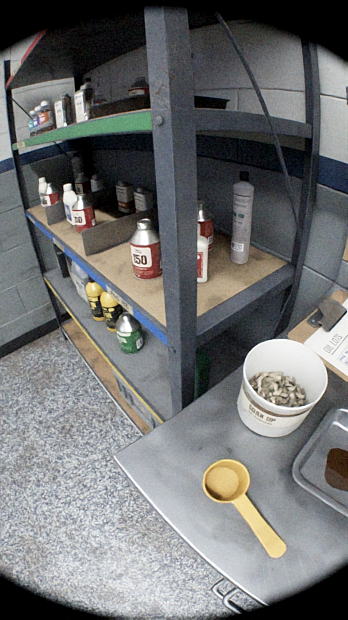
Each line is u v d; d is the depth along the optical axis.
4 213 1.252
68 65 0.703
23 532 0.806
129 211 0.976
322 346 0.413
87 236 0.707
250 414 0.307
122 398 1.271
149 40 0.193
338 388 0.351
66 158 1.309
